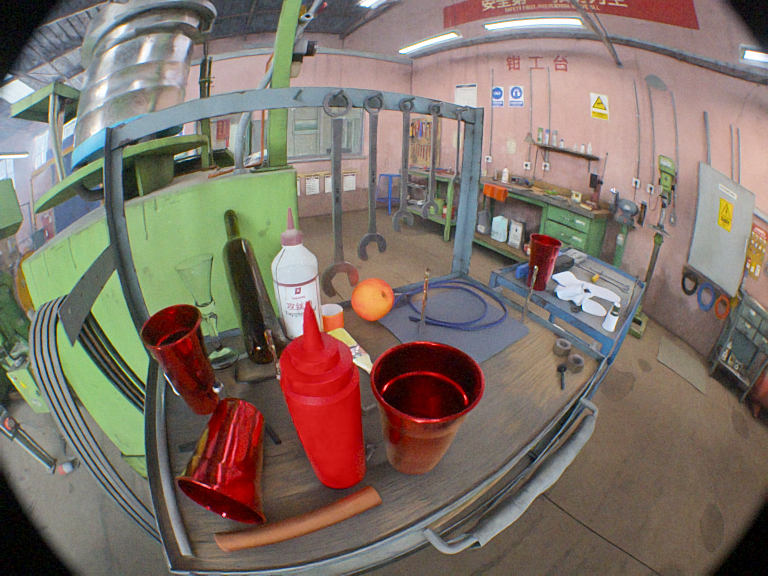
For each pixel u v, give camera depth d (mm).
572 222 2092
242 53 2620
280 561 129
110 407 405
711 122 604
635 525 363
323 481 224
